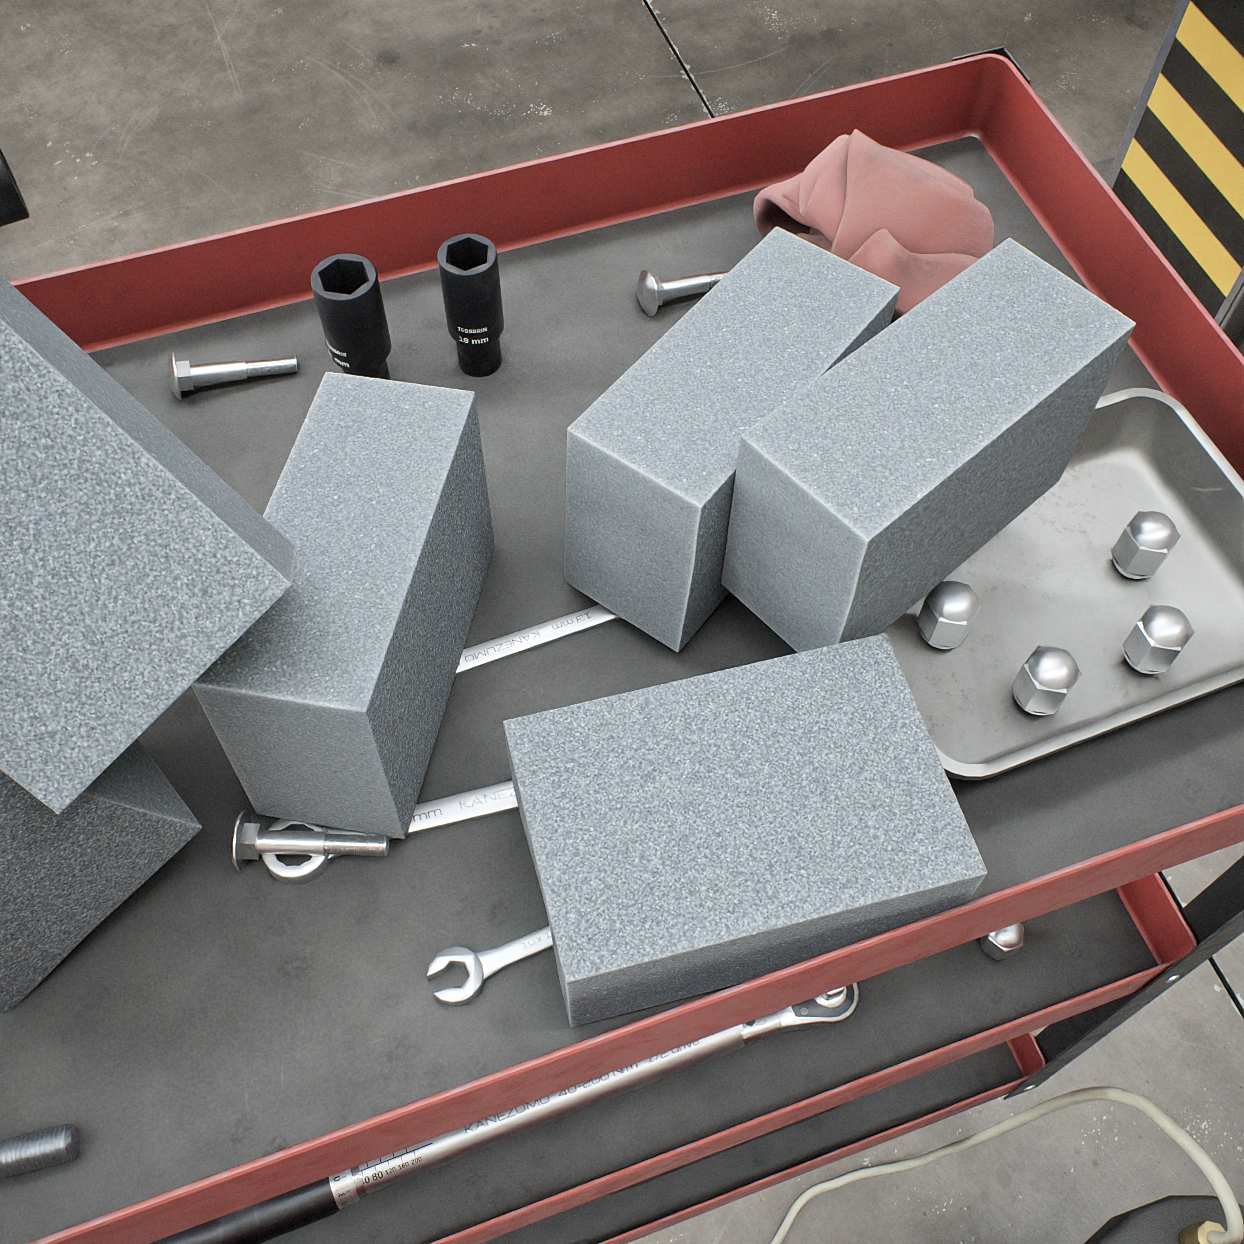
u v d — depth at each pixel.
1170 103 1.696
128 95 2.041
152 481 0.409
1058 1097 0.881
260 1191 0.480
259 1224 0.772
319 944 0.543
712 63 2.090
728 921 0.476
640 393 0.546
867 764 0.508
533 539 0.647
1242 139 1.595
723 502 0.535
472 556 0.600
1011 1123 0.989
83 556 0.410
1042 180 0.753
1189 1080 1.298
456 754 0.587
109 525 0.409
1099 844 0.568
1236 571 0.634
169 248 0.674
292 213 1.911
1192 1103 1.287
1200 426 0.681
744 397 0.548
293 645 0.485
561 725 0.516
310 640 0.486
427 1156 0.795
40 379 0.396
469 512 0.581
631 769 0.506
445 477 0.531
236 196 1.928
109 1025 0.526
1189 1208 0.775
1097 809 0.576
